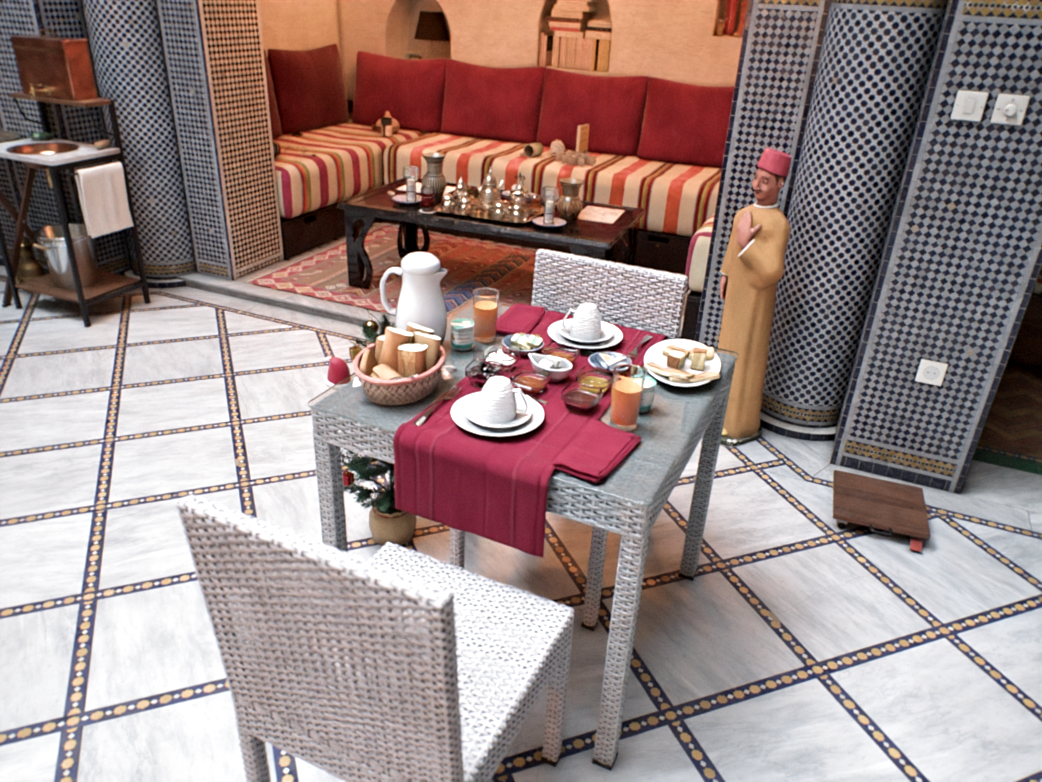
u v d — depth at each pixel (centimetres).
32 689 194.9
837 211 285.6
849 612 232.4
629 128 525.1
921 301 269.3
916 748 191.0
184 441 299.9
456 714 114.7
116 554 240.8
